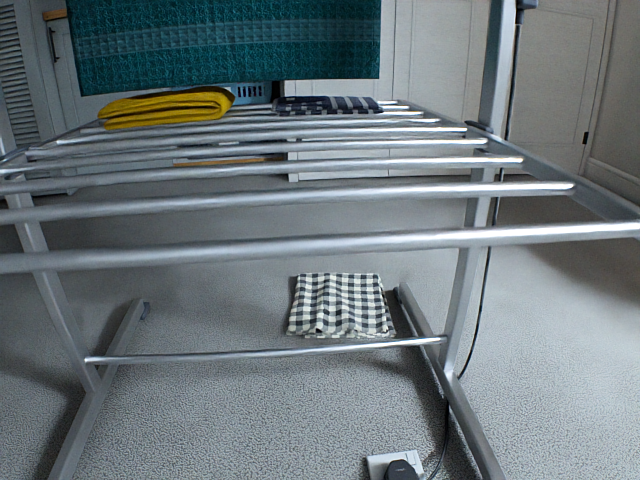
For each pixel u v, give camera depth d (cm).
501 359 78.9
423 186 28.6
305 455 61.0
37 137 166.6
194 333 89.2
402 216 148.3
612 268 110.1
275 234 136.0
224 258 20.8
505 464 57.1
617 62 162.7
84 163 40.5
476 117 180.0
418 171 191.1
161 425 66.0
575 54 167.2
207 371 78.3
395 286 105.5
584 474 53.3
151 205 27.2
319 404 70.6
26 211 26.5
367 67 57.8
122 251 20.3
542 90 175.4
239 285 107.4
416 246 21.4
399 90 171.5
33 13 142.5
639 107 154.1
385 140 42.7
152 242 132.5
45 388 72.2
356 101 63.0
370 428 65.5
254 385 75.0
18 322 91.6
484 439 56.6
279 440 63.7
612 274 107.0
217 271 114.3
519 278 107.2
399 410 68.7
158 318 94.3
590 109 181.3
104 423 65.6
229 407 70.1
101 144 46.8
